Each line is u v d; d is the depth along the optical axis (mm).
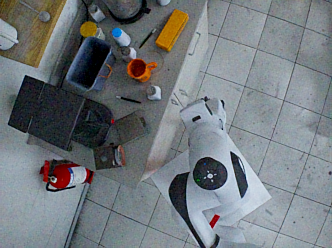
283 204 1909
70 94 925
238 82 2038
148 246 2038
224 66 2064
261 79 2012
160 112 1192
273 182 1935
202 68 2089
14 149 1151
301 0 2007
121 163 1120
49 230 1737
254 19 2056
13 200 1252
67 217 1964
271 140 1966
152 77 1211
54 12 757
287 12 2019
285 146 1943
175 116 1679
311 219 1863
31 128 939
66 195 1831
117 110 1223
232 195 605
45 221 1645
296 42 1990
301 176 1905
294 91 1965
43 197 1533
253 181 1179
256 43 2039
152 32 1222
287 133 1949
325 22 1963
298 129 1938
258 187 1173
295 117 1949
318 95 1932
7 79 973
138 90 1216
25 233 1447
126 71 1232
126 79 1229
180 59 1198
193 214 644
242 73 2038
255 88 2014
